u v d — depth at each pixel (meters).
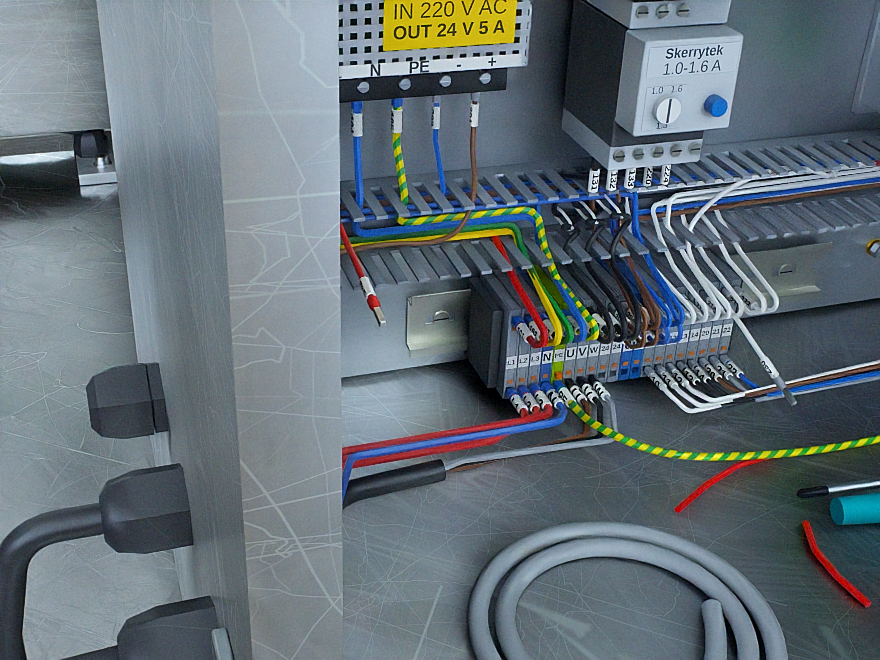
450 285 0.575
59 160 0.822
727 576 0.464
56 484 0.514
